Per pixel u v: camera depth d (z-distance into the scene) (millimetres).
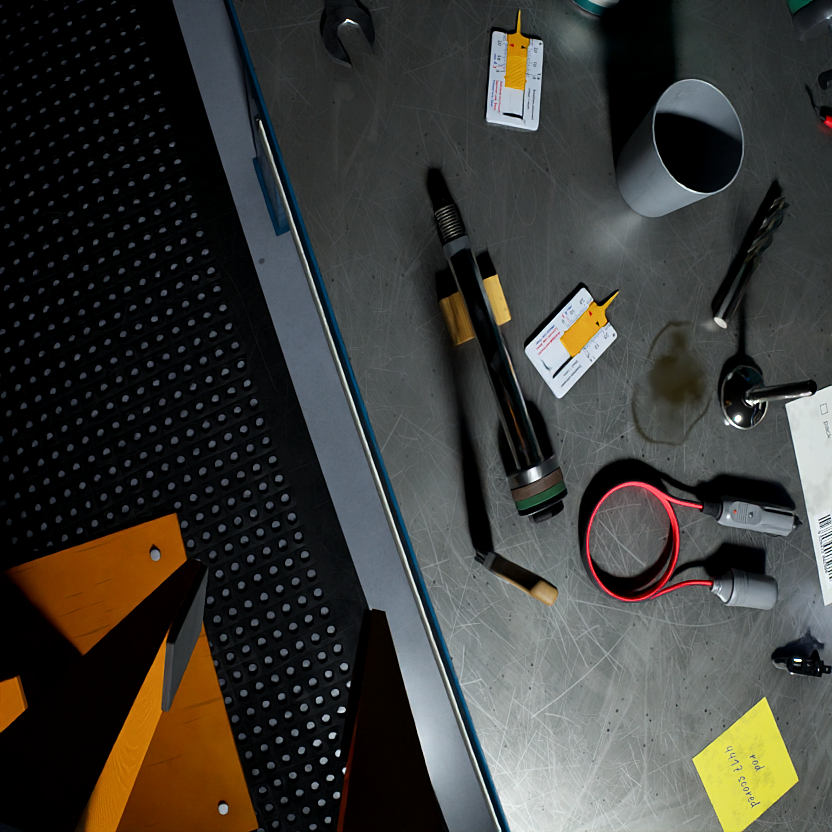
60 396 1452
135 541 1450
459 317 631
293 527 1502
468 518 642
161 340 1490
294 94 635
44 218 1458
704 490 669
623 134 670
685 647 663
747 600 648
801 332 687
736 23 690
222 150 1515
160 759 1441
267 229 1522
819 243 693
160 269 1484
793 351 685
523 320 653
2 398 1446
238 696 1477
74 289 1462
